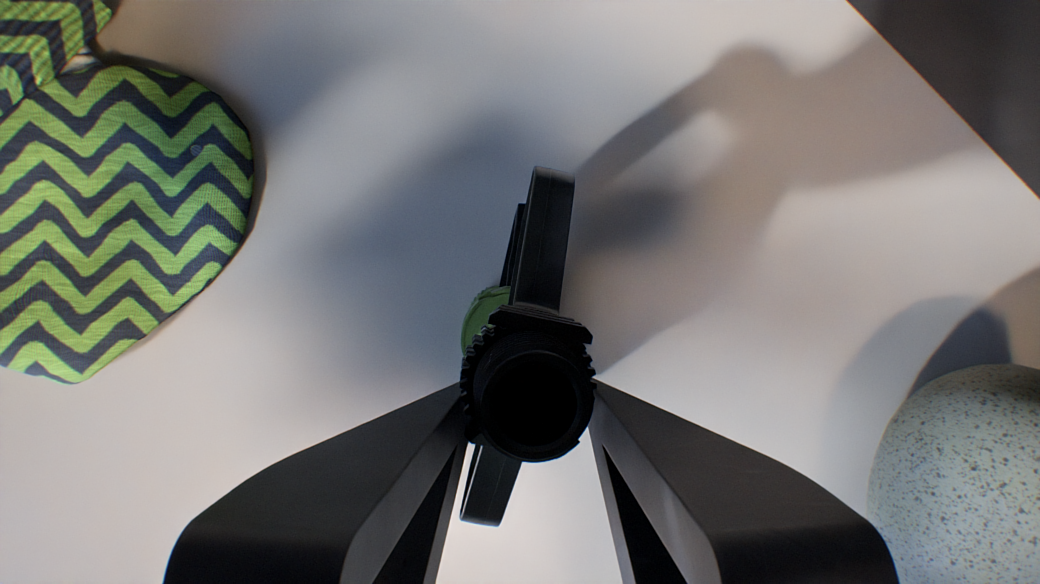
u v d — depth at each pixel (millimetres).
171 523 197
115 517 196
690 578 76
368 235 195
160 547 198
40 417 191
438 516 114
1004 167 211
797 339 210
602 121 198
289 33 188
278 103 190
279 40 188
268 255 193
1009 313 215
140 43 185
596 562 210
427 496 117
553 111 197
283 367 196
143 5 184
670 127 200
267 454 198
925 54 195
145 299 187
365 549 74
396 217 195
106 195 184
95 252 184
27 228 180
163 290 188
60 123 173
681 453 94
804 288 208
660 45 198
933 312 213
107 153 181
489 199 197
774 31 201
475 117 195
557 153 198
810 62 202
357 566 72
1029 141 193
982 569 162
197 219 186
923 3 178
